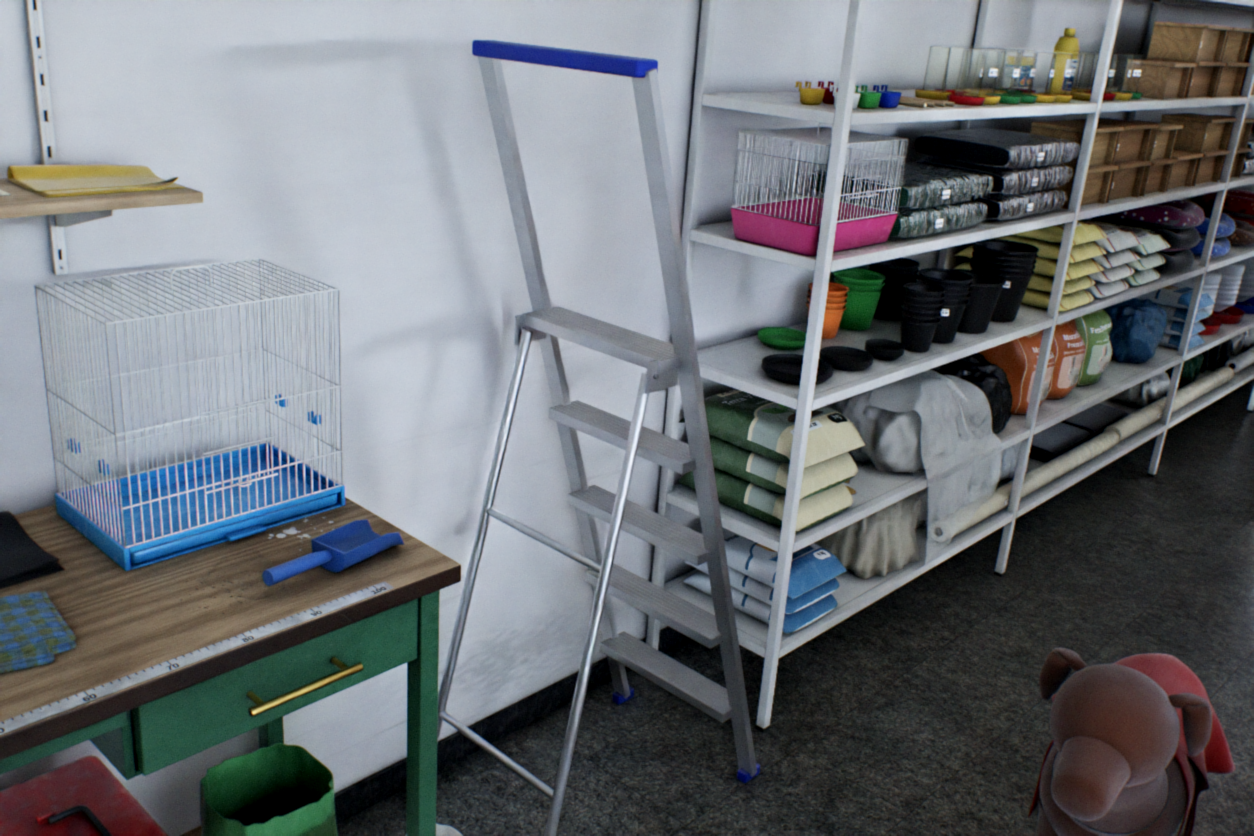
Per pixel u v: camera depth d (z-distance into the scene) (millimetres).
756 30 2718
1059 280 3414
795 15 2808
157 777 2097
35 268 1687
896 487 3063
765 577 2862
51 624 1444
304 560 1595
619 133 2484
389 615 1652
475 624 2600
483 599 2596
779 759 2764
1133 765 1687
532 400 2526
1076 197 3329
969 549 3931
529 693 2814
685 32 2544
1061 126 3349
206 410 1955
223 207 1872
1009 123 3788
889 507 3193
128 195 1540
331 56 1935
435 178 2164
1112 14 3160
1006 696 3089
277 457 1967
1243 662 3344
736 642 2445
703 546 2340
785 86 2861
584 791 2604
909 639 3337
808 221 2831
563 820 2509
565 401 2429
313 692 1590
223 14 1781
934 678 3149
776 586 2730
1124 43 4271
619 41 2406
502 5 2162
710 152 2724
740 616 2938
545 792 2210
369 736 2459
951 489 3252
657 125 1823
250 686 1508
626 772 2678
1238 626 3546
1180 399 4760
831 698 3023
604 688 2995
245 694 1506
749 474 2788
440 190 2180
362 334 2145
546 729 2813
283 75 1882
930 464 3237
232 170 1865
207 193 1846
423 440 2329
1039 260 3520
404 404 2266
